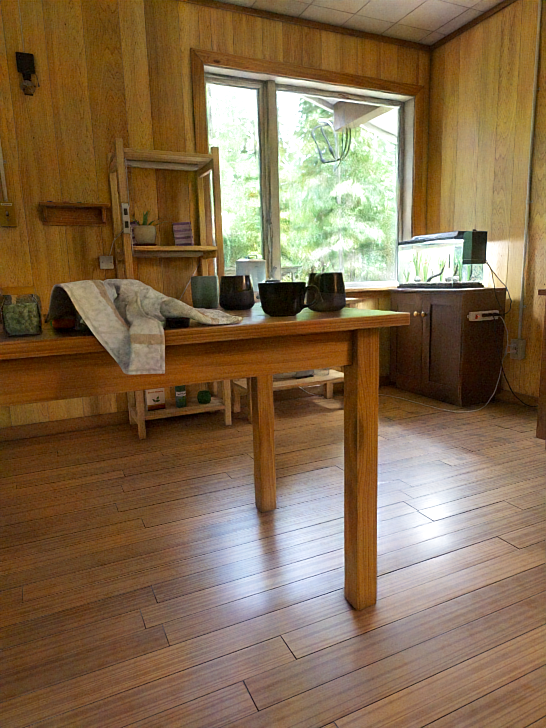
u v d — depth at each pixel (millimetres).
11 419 2660
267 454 1729
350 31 3115
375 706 956
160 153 2435
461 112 3222
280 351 1048
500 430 2576
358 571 1209
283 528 1642
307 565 1429
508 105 2906
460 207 3310
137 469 2196
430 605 1241
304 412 3029
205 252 2843
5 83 2419
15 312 823
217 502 1848
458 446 2360
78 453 2426
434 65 3388
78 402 2790
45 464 2292
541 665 1043
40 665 1085
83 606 1279
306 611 1233
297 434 2614
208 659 1088
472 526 1618
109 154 2607
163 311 913
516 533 1566
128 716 952
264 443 1717
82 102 2570
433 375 3171
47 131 2524
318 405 3182
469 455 2239
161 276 2876
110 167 2602
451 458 2210
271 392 1698
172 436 2644
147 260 2829
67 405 2768
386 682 1011
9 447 2550
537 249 2833
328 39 3082
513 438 2447
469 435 2514
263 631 1168
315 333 1077
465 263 2976
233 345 1001
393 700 968
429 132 3493
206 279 1453
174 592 1324
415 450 2324
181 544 1563
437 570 1386
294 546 1531
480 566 1398
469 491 1874
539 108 2734
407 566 1410
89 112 2591
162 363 863
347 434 1184
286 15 2936
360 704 962
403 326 3387
